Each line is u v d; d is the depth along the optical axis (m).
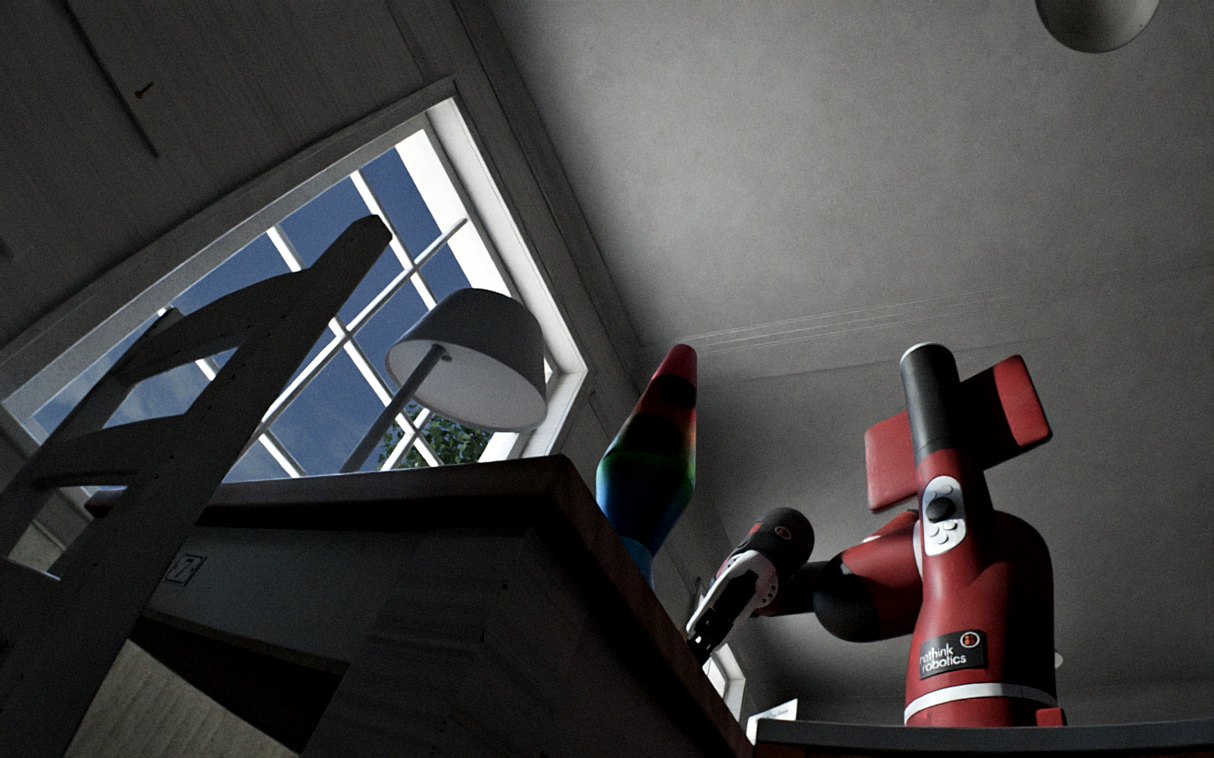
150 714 0.766
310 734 0.757
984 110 1.789
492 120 2.133
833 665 4.376
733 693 3.965
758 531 0.729
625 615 0.331
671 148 2.216
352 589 0.312
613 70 2.079
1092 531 2.805
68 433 0.448
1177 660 3.323
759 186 2.216
